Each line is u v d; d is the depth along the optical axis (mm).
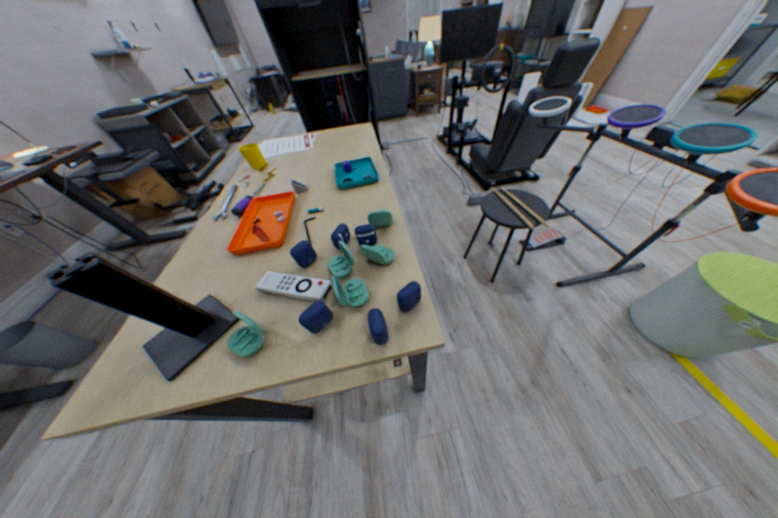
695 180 1690
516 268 1277
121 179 1756
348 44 1782
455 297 1182
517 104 1320
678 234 1339
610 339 967
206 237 544
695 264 803
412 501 694
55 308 1395
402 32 5726
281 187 690
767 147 1653
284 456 798
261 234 481
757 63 2824
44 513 753
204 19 3818
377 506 694
